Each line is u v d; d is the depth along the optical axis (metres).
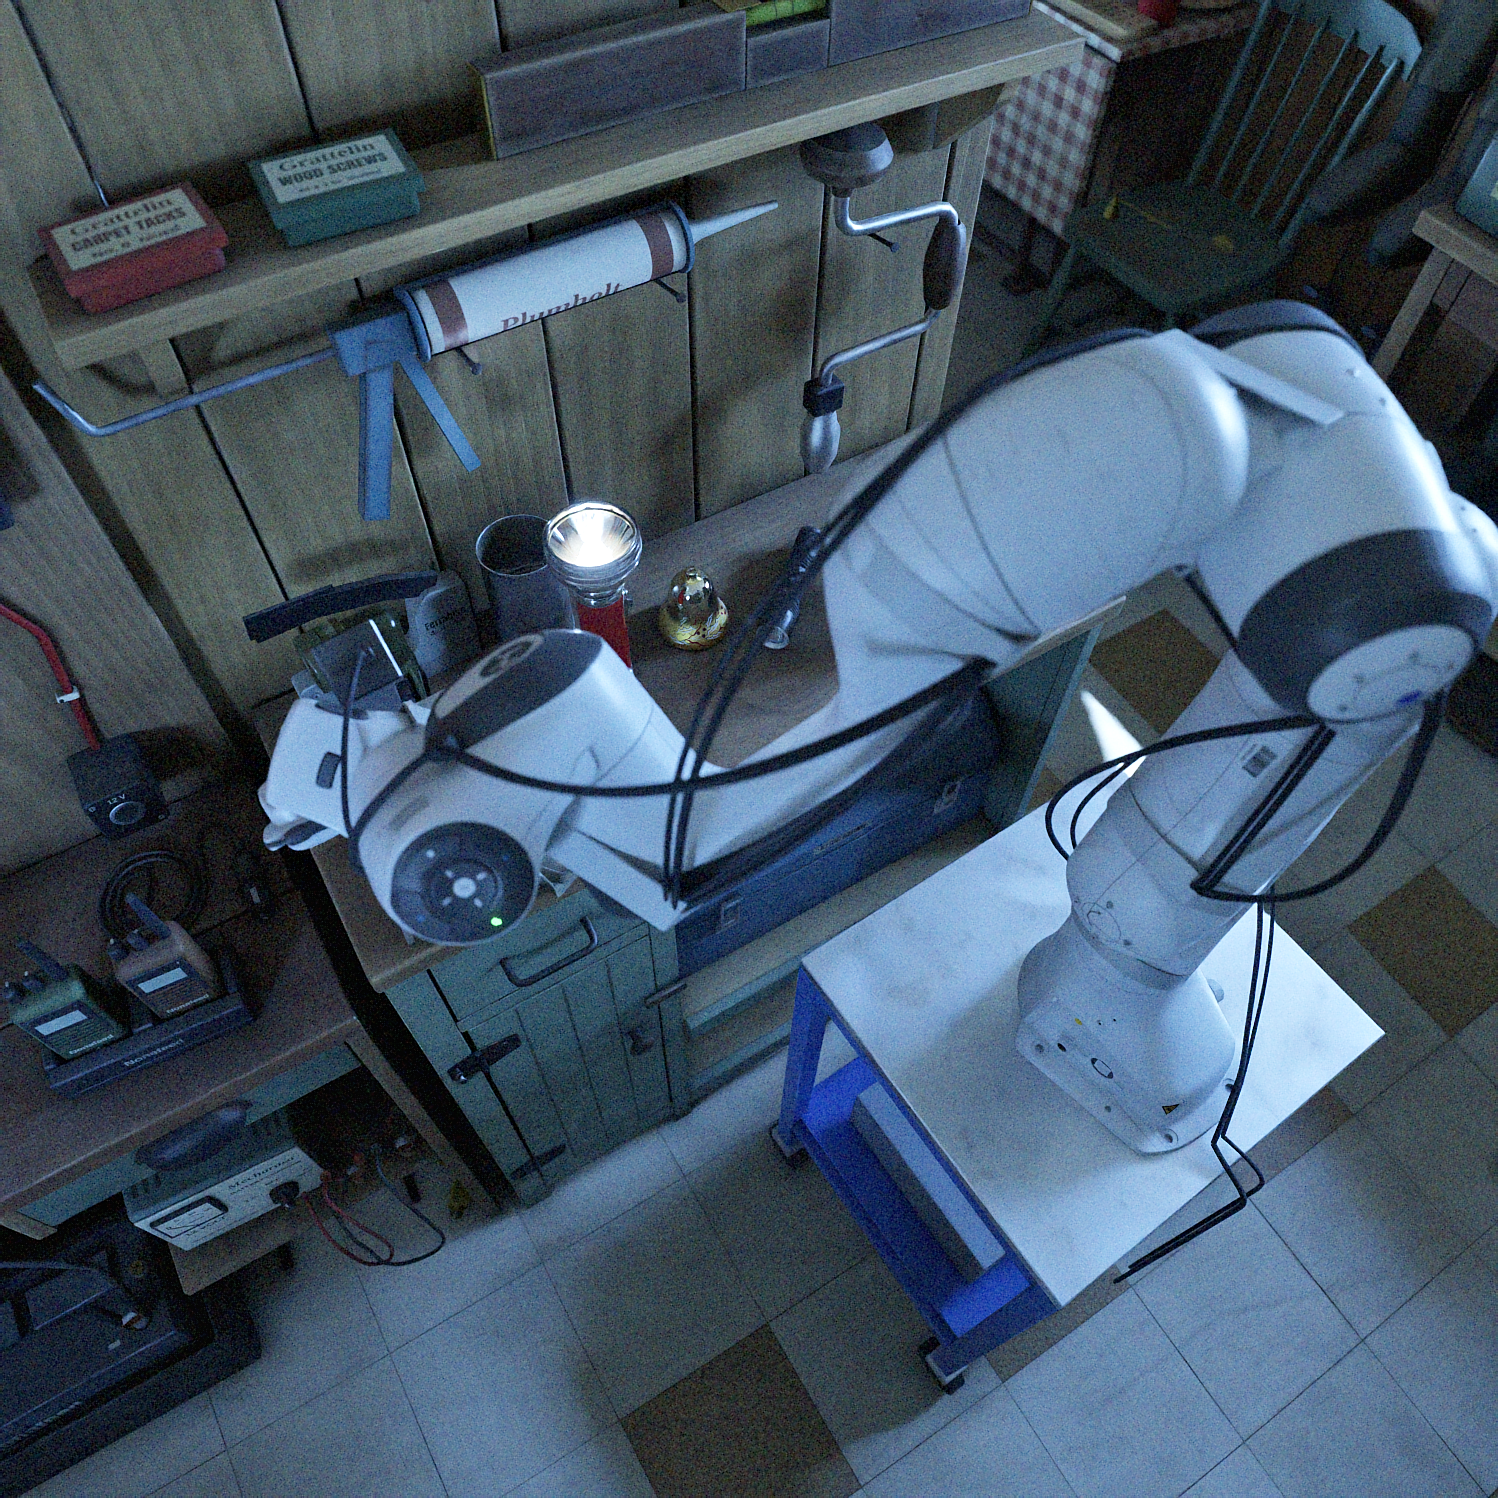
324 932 1.074
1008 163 2.423
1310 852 1.961
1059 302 2.417
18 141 0.628
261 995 0.946
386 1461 1.428
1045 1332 1.528
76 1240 1.376
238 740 1.069
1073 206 2.318
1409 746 2.092
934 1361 1.427
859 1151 1.449
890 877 1.498
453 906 0.554
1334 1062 1.044
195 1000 0.899
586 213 0.862
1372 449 0.473
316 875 1.257
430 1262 1.566
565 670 0.584
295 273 0.673
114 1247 1.373
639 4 0.764
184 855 1.019
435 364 0.888
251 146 0.699
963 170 1.032
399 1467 1.424
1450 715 2.115
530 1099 1.297
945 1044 1.050
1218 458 0.450
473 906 0.556
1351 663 0.461
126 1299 1.274
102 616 0.867
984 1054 1.045
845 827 1.340
